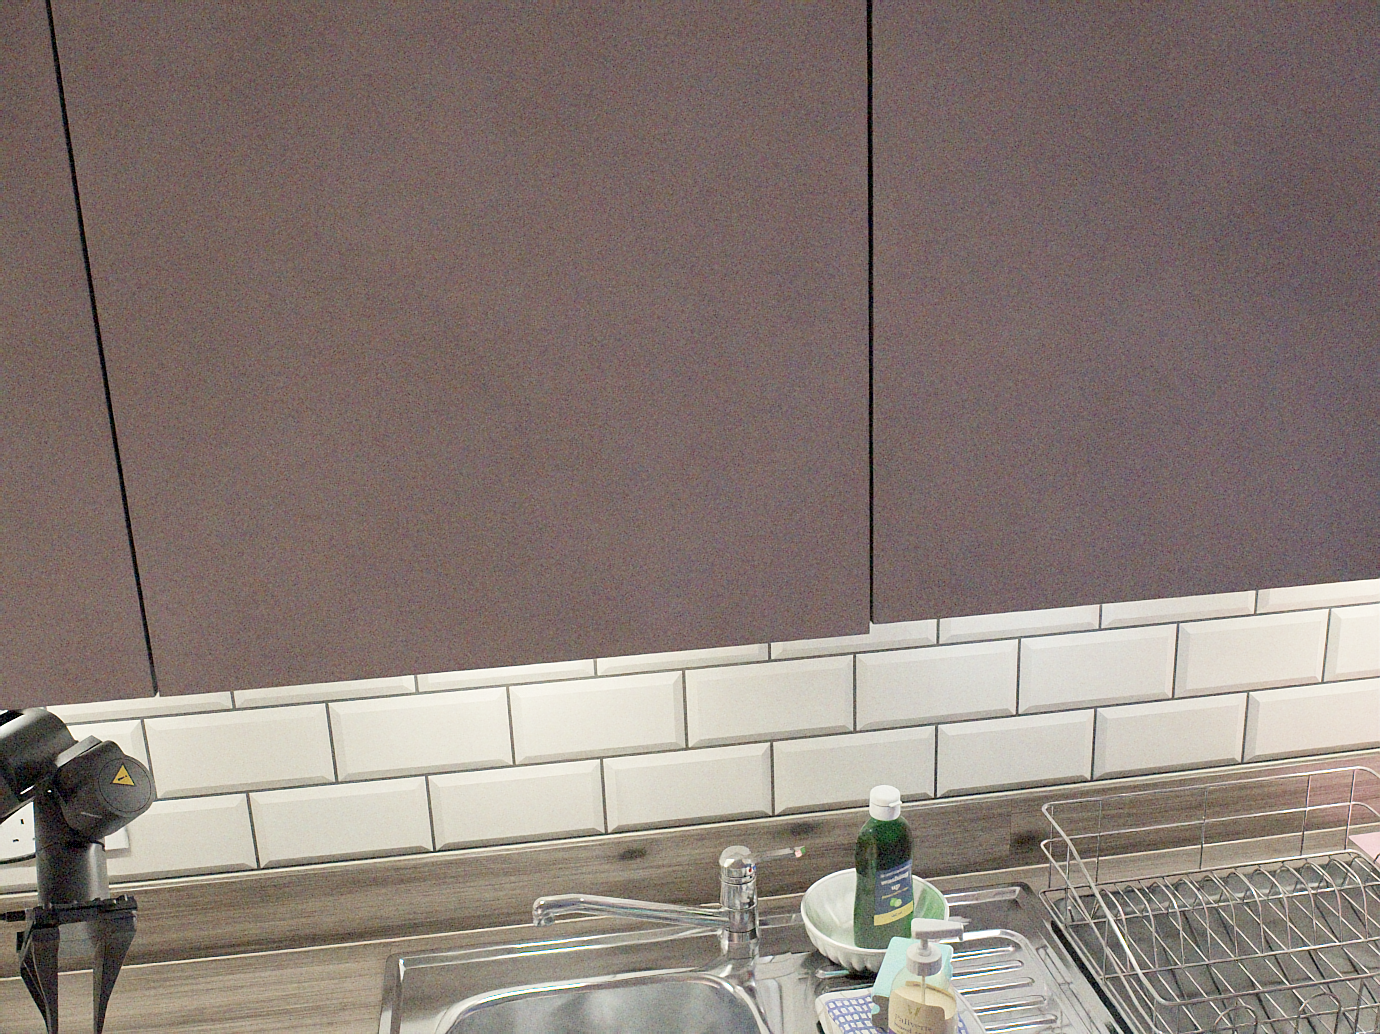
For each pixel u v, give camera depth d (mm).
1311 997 1291
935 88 1057
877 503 1146
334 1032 1451
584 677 1571
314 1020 1472
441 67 1003
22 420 1031
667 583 1140
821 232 1076
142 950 1573
